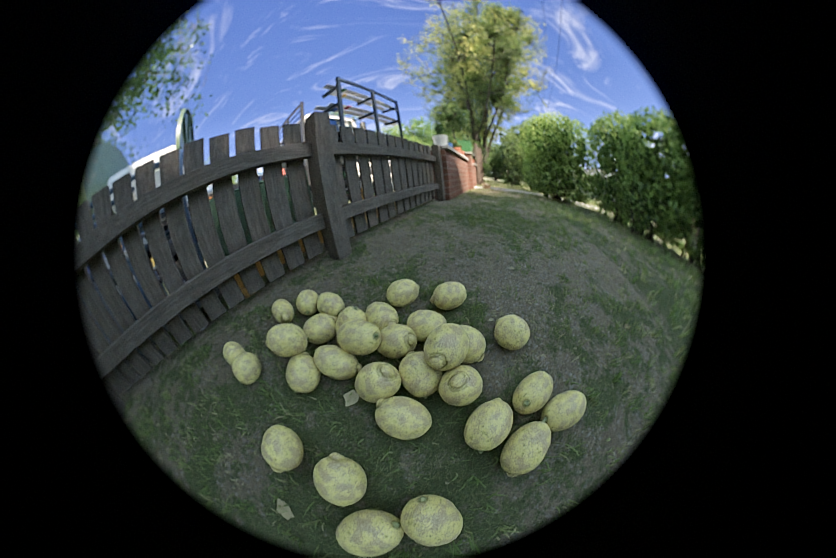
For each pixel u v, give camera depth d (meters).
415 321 0.322
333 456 0.081
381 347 0.281
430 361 0.193
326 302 0.404
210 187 1.467
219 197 0.331
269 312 0.453
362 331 0.261
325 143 0.581
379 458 0.097
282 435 0.089
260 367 0.239
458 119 4.239
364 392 0.187
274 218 0.555
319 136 0.545
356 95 1.030
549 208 1.364
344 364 0.241
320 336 0.321
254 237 0.492
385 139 1.035
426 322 0.311
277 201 0.551
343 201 0.853
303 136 2.457
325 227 0.737
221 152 0.279
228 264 0.377
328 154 0.611
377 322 0.343
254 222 0.483
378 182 1.057
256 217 0.487
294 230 0.606
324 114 0.520
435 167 1.806
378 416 0.149
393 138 1.102
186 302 0.212
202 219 0.285
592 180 1.007
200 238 0.287
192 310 0.246
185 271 0.235
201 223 0.284
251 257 0.458
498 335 0.258
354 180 0.884
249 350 0.285
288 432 0.102
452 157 2.005
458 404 0.150
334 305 0.403
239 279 0.516
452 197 2.082
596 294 0.204
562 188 1.851
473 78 2.972
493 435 0.077
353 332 0.260
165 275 0.151
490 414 0.110
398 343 0.267
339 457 0.081
